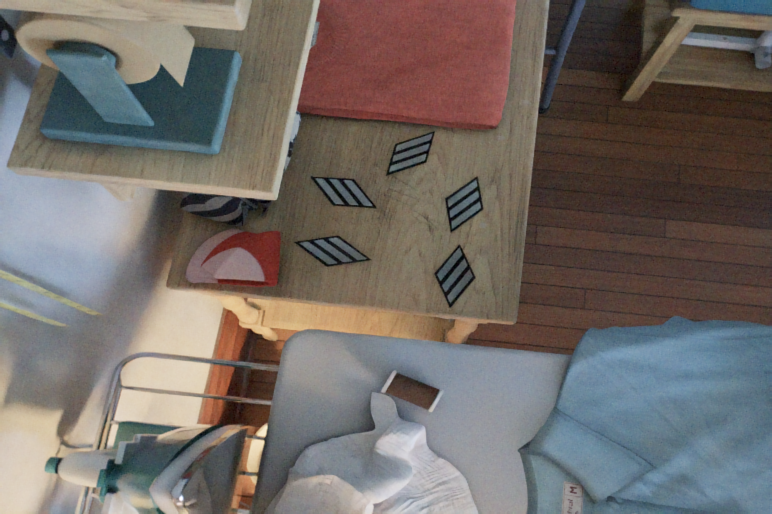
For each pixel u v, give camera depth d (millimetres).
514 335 1744
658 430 804
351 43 1096
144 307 1033
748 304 1770
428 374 827
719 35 1827
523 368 830
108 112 550
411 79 1067
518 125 1076
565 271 1793
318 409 815
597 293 1777
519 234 1024
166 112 573
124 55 481
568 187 1862
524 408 816
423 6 1111
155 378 1129
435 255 1014
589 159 1886
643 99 1940
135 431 787
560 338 1742
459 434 807
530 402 818
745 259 1805
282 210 1033
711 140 1904
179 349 1231
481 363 831
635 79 1827
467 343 1738
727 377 814
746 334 855
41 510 807
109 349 930
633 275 1791
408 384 796
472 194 1040
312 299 994
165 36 492
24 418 738
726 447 789
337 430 808
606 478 783
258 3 625
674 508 776
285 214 1031
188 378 1312
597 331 834
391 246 1018
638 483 783
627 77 1960
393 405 807
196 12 328
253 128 589
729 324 882
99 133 567
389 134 1070
